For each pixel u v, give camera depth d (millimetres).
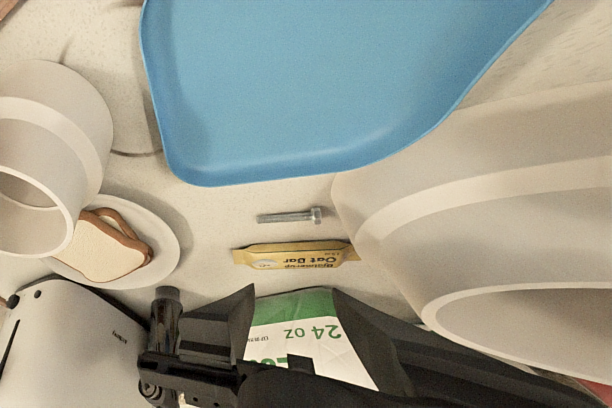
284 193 327
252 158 299
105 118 277
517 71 243
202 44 238
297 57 236
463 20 221
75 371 434
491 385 146
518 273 203
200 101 268
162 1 222
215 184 301
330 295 405
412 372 150
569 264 199
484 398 143
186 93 265
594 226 205
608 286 195
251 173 297
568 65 243
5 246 267
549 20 228
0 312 1228
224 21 226
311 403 136
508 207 219
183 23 230
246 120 274
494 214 219
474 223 220
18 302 521
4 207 288
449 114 233
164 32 236
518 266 204
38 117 226
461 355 150
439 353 150
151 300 531
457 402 142
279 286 444
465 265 214
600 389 300
